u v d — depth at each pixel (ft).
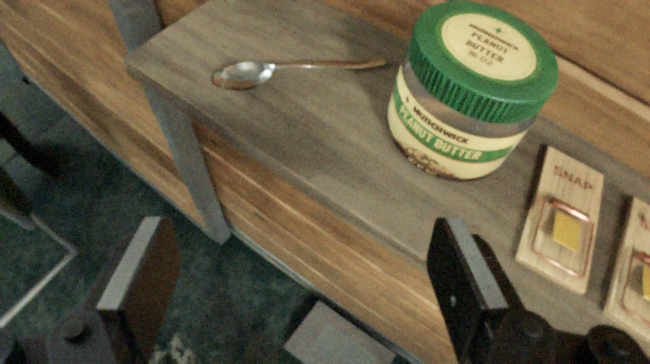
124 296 0.263
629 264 0.677
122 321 0.258
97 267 3.668
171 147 2.434
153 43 1.010
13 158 4.329
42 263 3.644
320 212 2.292
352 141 0.851
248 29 1.050
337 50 1.014
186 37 1.026
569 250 0.703
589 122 0.857
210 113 0.879
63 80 3.414
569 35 0.757
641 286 0.662
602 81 0.786
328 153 0.831
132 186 4.200
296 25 1.067
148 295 0.299
